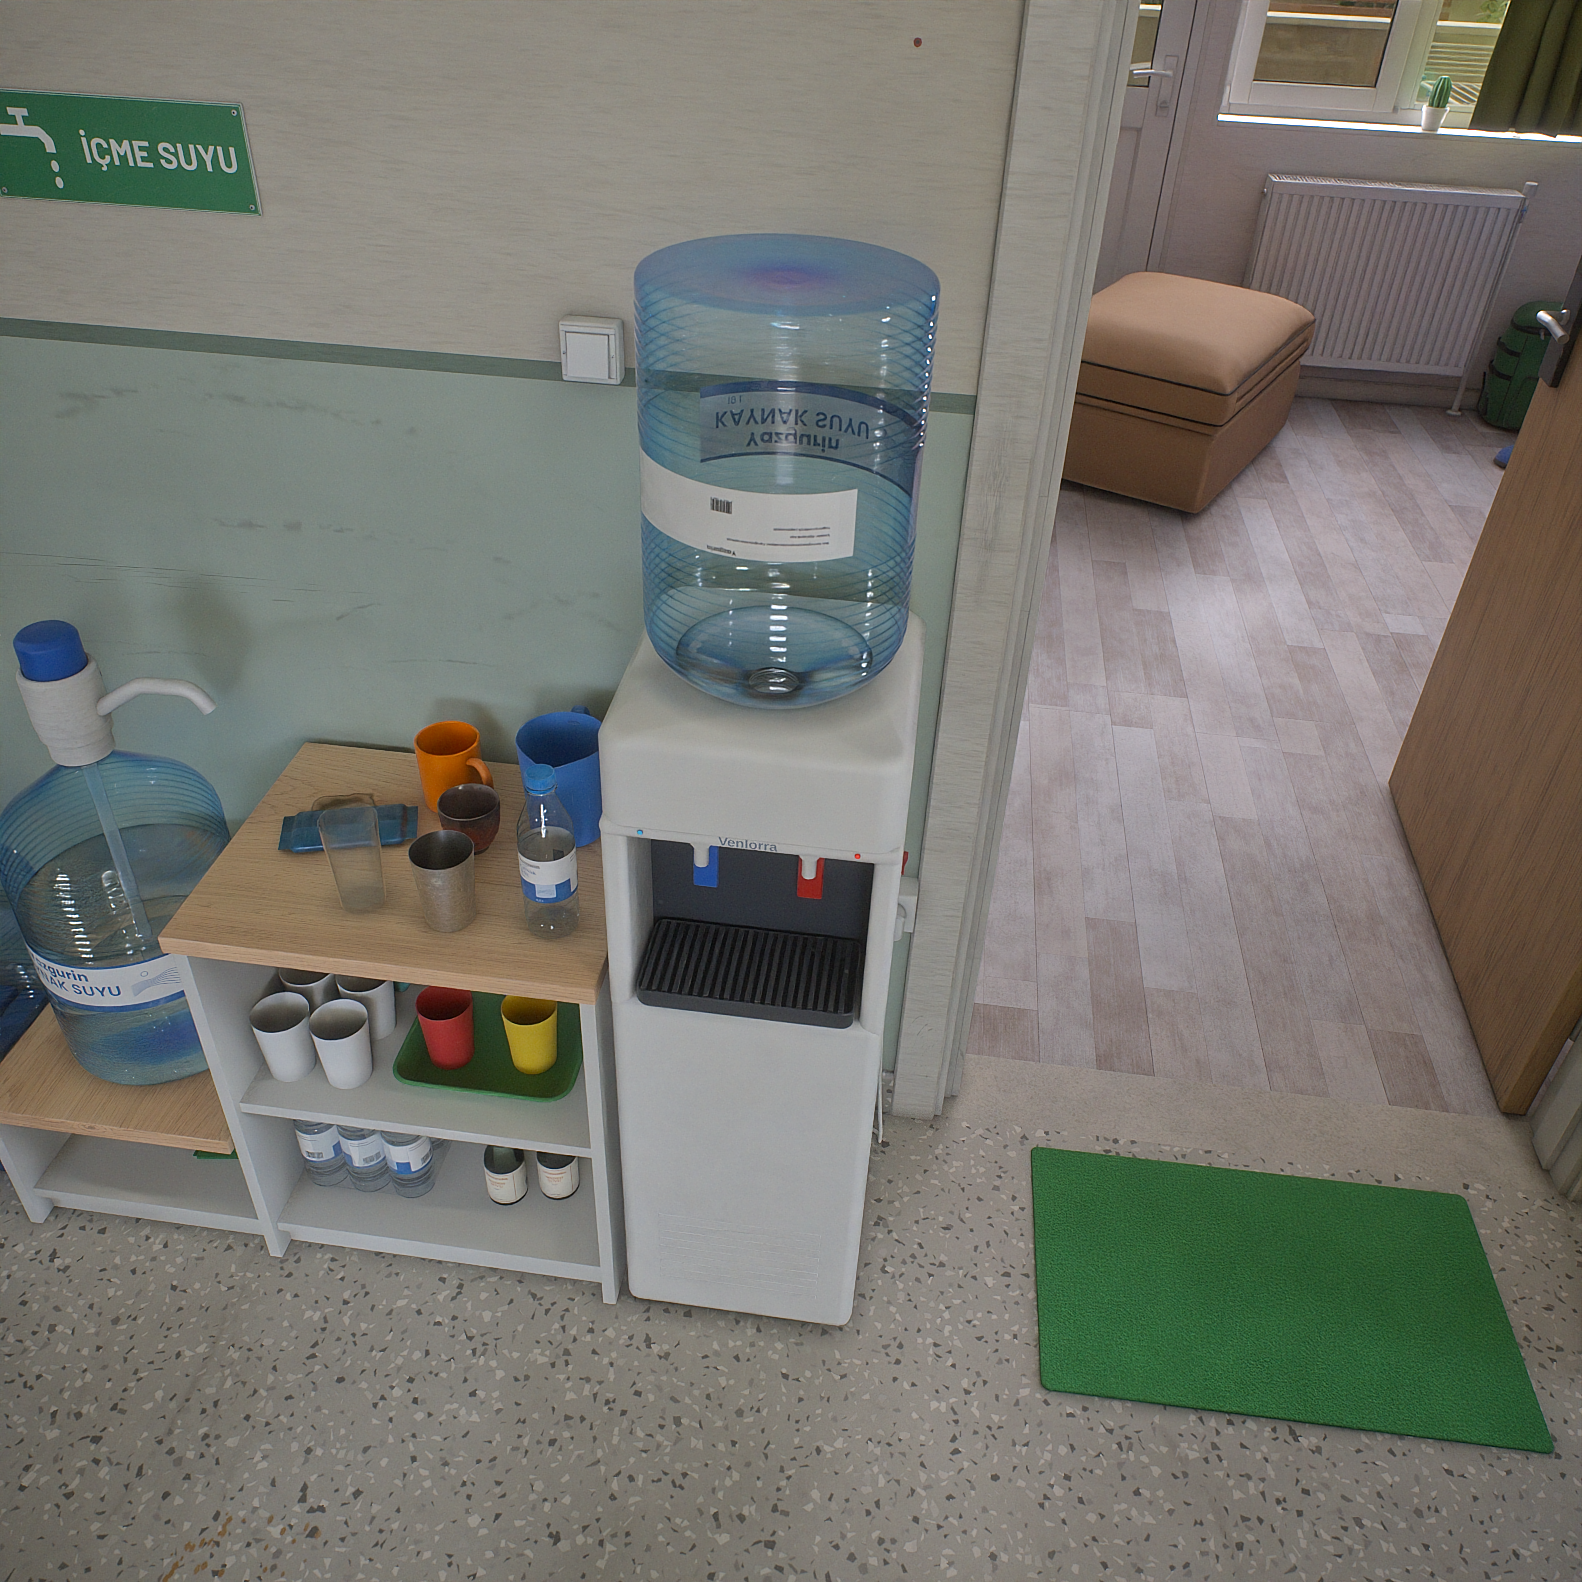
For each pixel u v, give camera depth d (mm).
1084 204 1353
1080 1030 2286
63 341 1544
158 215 1444
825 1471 1662
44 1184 1882
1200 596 3601
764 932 1541
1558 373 2278
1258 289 4620
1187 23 4297
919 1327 1825
